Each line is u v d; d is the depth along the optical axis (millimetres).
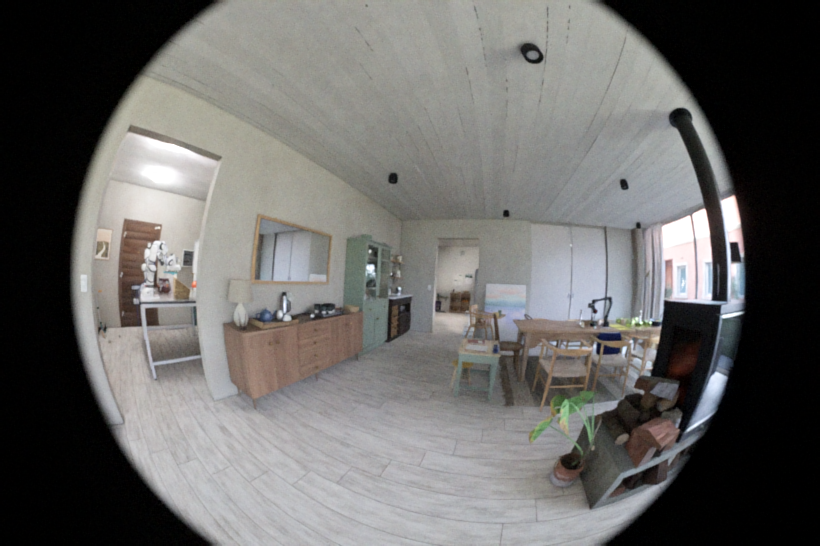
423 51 938
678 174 1003
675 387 423
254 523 332
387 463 1136
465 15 572
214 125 1143
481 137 1957
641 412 593
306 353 2121
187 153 1585
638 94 546
